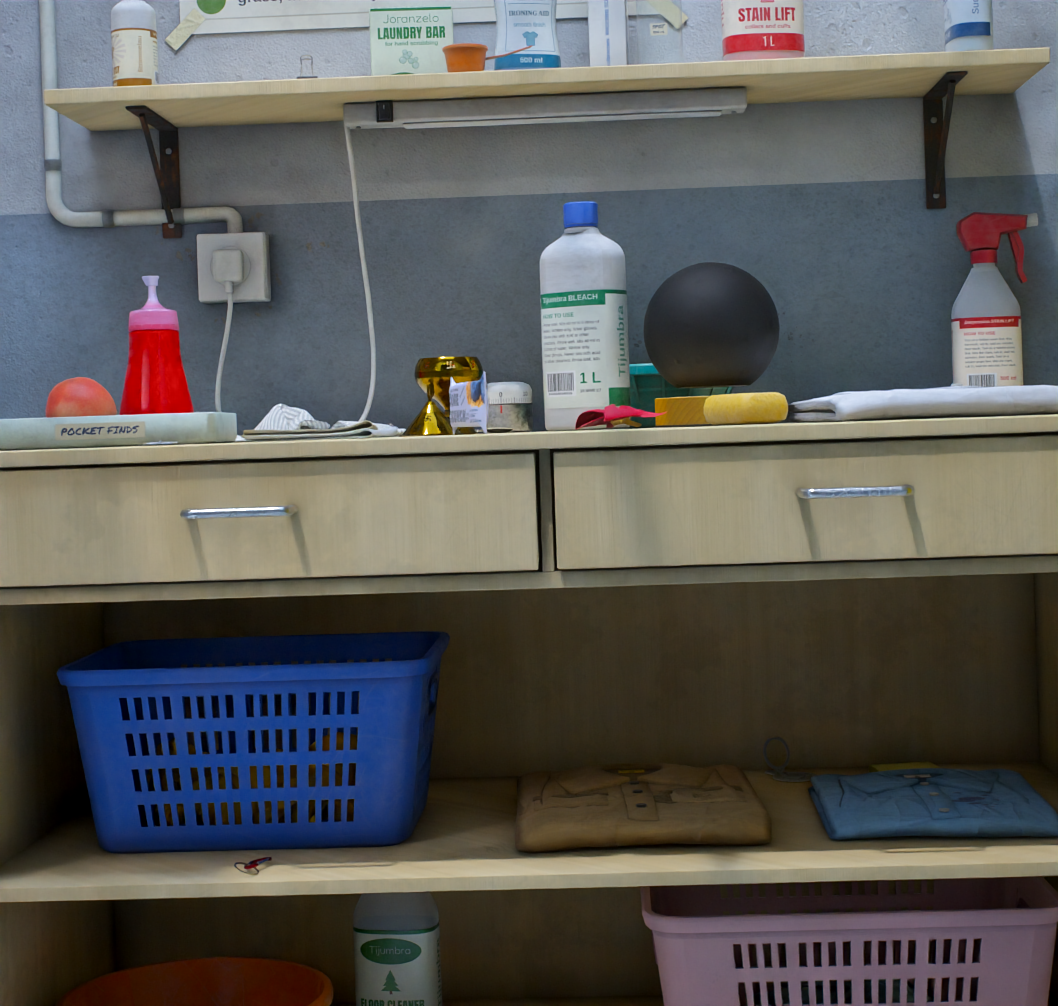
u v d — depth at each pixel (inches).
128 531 72.36
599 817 76.77
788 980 76.63
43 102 94.32
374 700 77.44
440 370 81.77
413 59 89.82
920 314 93.00
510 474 71.77
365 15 93.82
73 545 72.44
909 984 83.80
